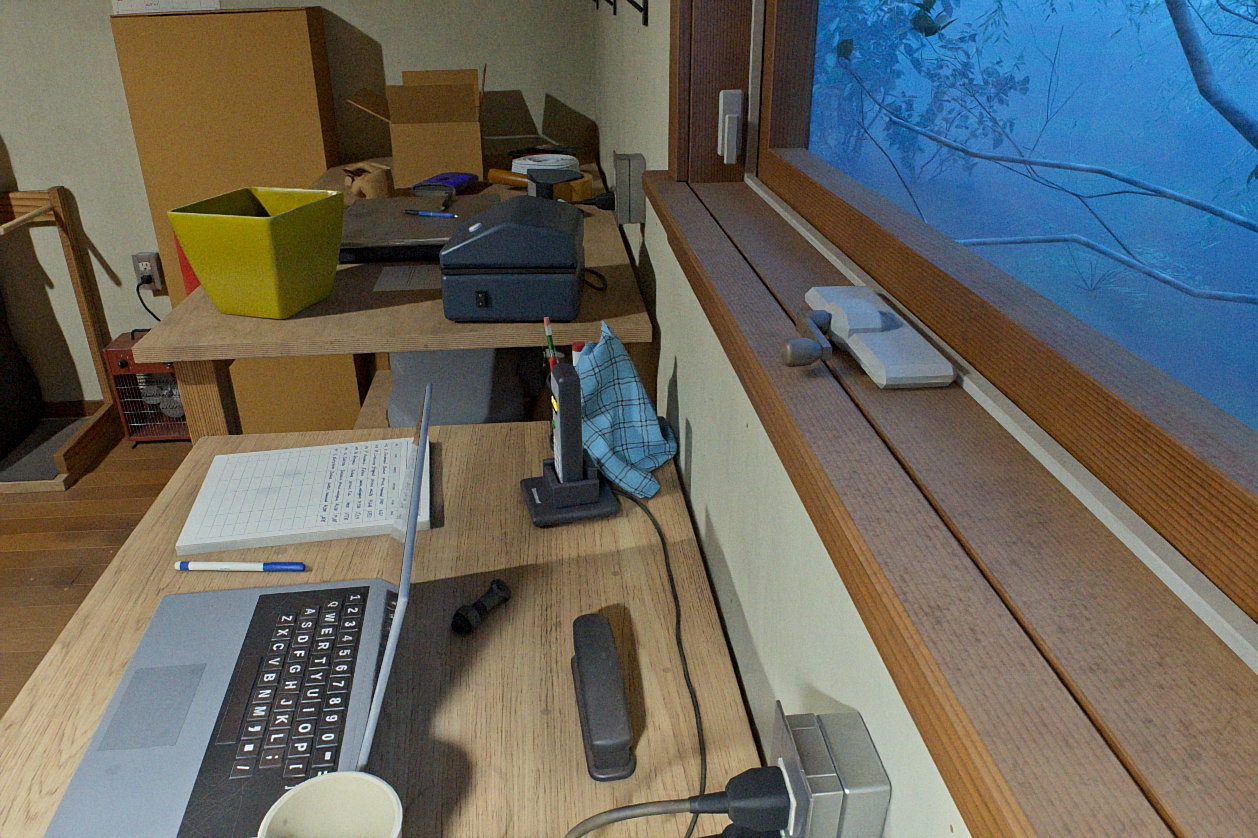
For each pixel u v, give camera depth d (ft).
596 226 6.054
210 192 8.107
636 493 3.557
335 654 2.648
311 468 3.709
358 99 7.267
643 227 4.902
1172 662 0.953
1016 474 1.330
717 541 3.049
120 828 2.084
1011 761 0.836
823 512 1.313
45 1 7.894
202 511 3.407
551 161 7.476
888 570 1.116
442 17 8.283
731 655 2.881
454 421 6.973
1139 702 0.901
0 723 2.454
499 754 2.372
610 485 3.650
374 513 3.390
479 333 4.228
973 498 1.269
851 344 1.724
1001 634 1.002
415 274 5.083
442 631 2.831
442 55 8.429
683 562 3.162
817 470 1.359
